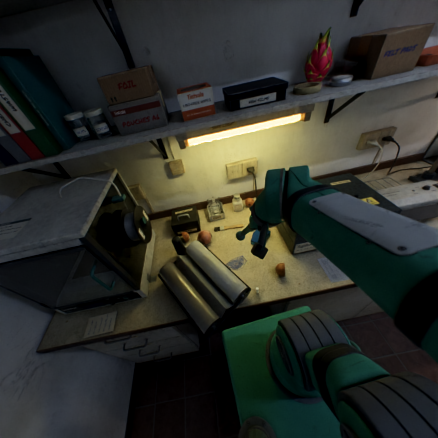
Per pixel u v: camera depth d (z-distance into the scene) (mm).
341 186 842
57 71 631
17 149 573
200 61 667
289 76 737
